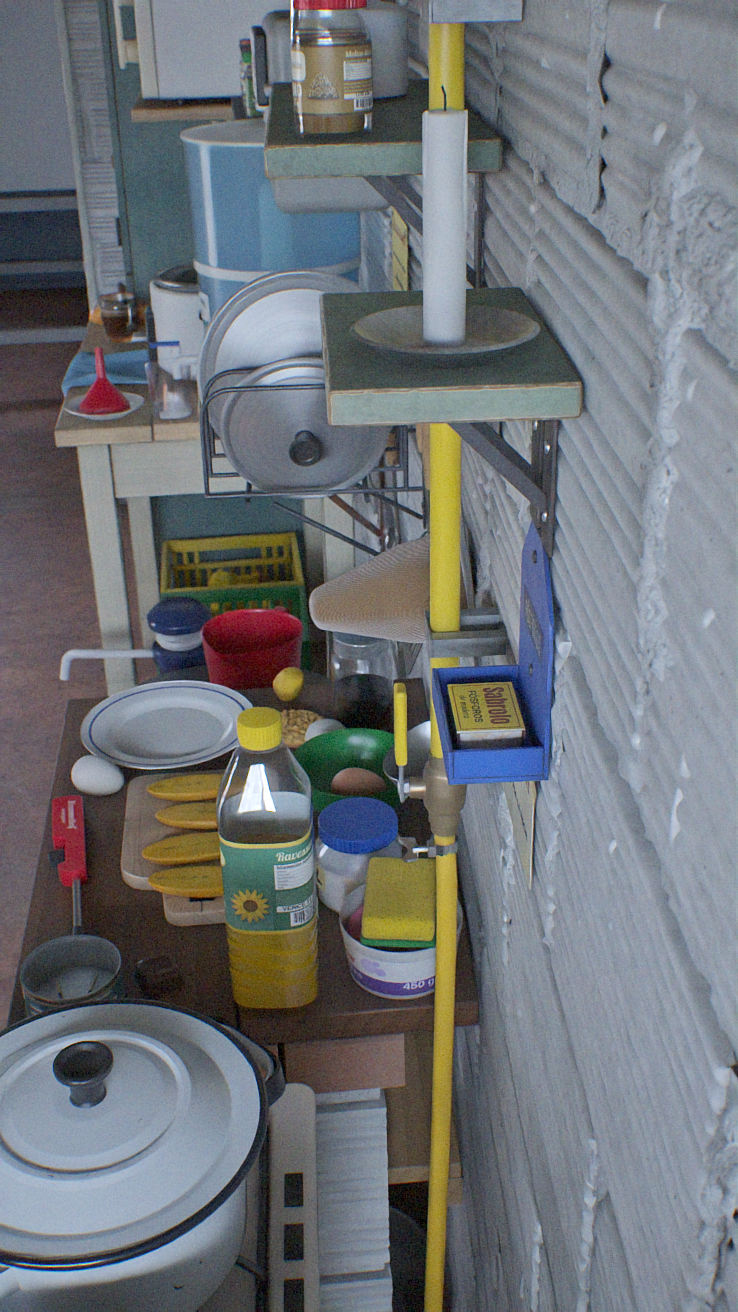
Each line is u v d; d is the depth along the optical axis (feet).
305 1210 2.870
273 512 11.367
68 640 11.732
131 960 4.155
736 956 1.472
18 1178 2.417
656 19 1.639
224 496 4.620
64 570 13.031
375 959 3.905
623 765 2.009
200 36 8.245
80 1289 2.394
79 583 12.762
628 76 1.828
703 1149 1.647
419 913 3.876
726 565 1.452
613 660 2.044
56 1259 2.304
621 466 1.964
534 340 2.342
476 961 4.220
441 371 2.189
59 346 20.193
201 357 4.753
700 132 1.491
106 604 8.276
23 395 18.069
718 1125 1.605
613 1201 2.203
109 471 7.906
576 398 2.131
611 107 1.928
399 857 4.338
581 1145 2.519
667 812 1.759
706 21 1.457
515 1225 3.522
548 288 2.449
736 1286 1.541
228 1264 2.599
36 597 12.509
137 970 4.053
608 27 1.908
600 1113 2.283
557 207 2.337
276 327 4.690
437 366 2.191
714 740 1.521
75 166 12.954
